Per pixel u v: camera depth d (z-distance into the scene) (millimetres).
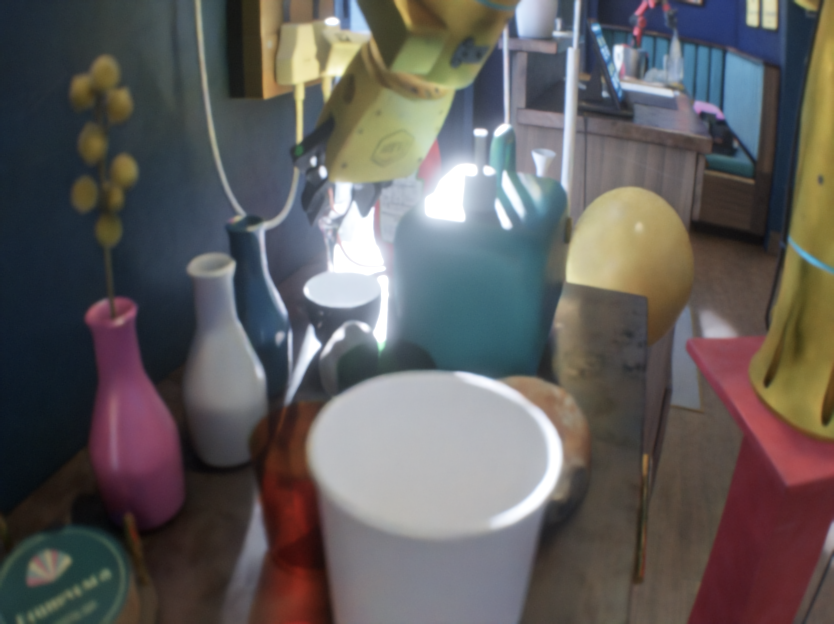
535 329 479
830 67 383
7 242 362
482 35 420
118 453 354
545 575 354
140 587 328
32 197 379
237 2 548
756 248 3732
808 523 494
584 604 333
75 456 438
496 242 465
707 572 626
